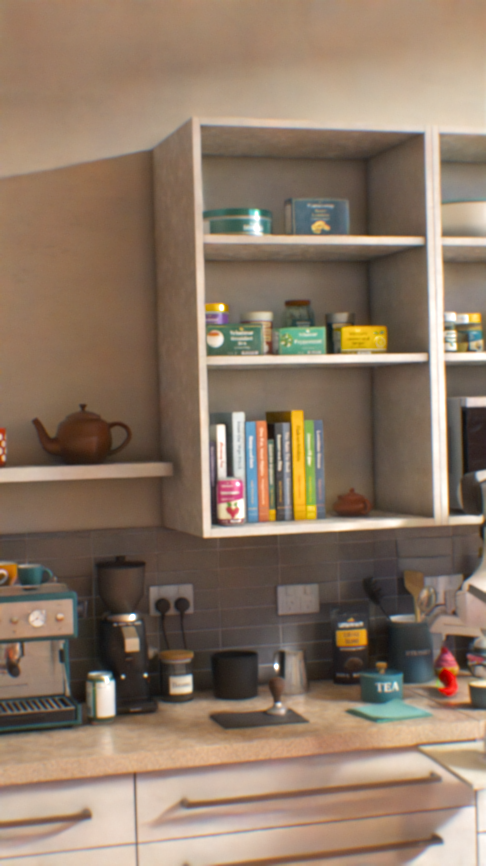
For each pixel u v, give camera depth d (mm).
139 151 3669
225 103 3734
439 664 3797
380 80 3858
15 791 2994
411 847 3209
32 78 3589
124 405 3662
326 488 3802
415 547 3887
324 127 3388
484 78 3946
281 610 3769
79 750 3077
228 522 3386
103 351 3646
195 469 3361
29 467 3395
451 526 3919
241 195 3729
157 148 3622
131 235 3664
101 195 3641
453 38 3918
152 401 3683
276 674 3776
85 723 3348
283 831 3164
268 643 3769
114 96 3649
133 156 3665
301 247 3466
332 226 3542
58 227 3610
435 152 3470
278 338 3461
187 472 3432
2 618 3245
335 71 3821
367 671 3556
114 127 3650
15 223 3579
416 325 3543
